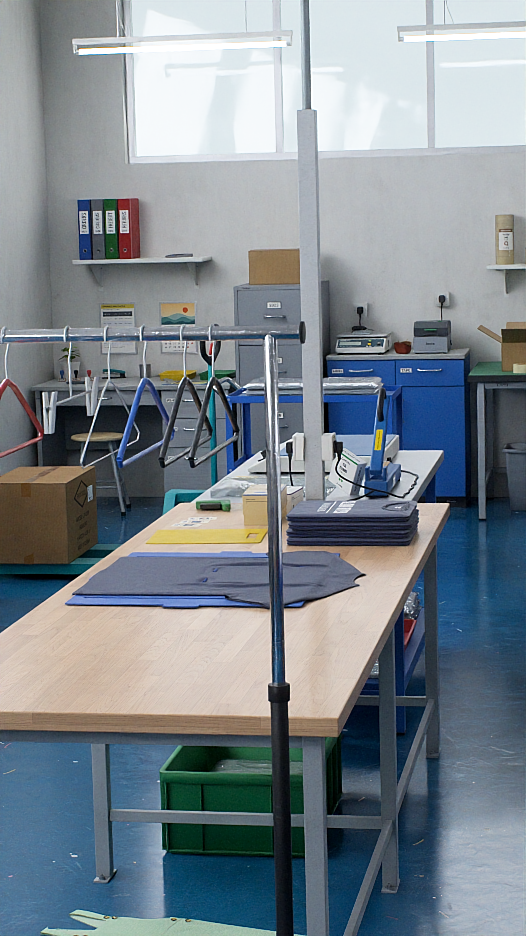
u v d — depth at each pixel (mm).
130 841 5718
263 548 5738
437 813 5904
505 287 11785
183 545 5822
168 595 5053
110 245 11947
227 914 5114
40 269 12106
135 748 6689
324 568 5334
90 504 10090
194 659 4372
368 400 9395
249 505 6146
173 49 10936
